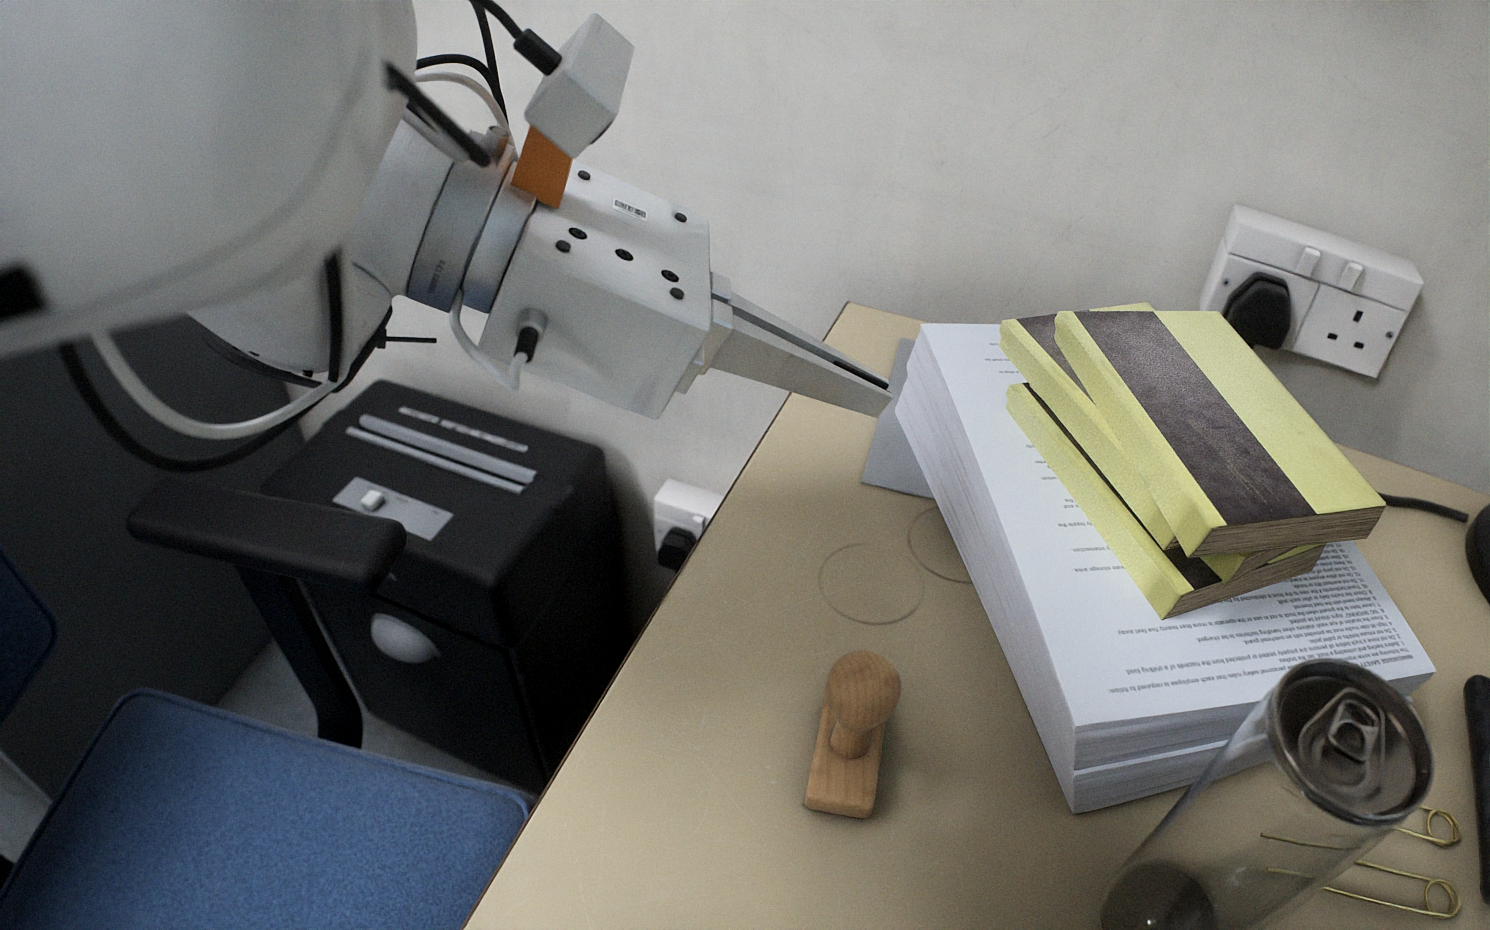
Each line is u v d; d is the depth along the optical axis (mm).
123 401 891
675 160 722
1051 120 590
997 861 361
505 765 1085
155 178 92
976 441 473
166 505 561
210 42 87
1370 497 356
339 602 963
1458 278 535
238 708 1163
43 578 830
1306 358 625
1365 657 373
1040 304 688
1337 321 560
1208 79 528
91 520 884
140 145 89
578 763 385
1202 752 370
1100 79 558
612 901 338
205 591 1098
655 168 734
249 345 288
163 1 82
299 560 538
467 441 932
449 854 602
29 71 78
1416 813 376
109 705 961
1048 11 541
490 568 802
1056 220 638
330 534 555
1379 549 521
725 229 750
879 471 542
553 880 343
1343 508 349
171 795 602
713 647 440
